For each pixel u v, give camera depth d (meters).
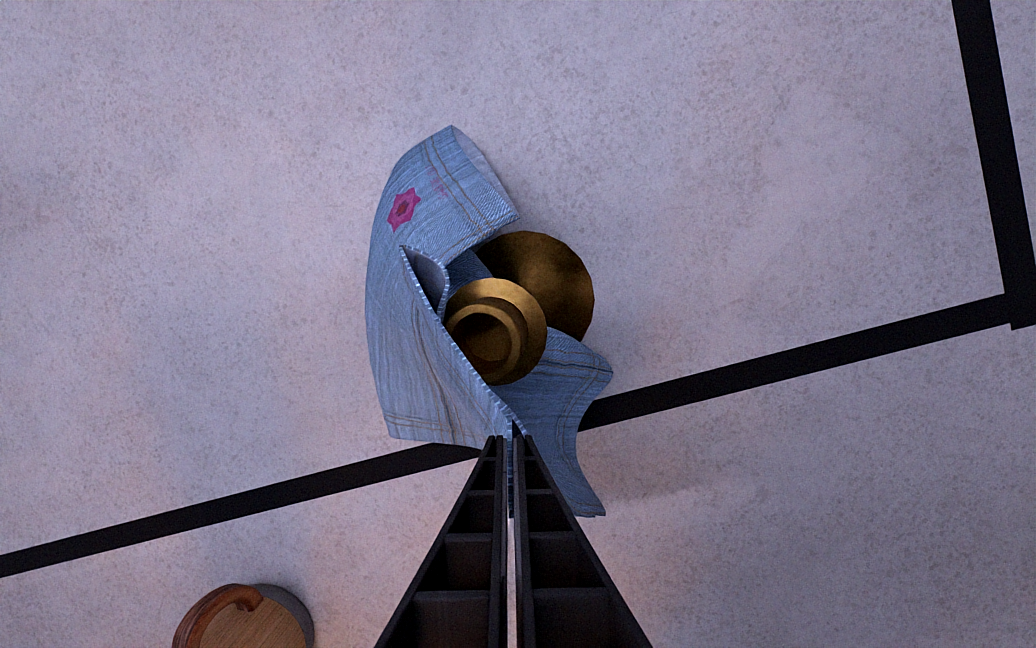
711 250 0.345
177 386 0.402
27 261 0.400
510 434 0.148
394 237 0.306
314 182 0.367
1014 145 0.316
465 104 0.348
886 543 0.361
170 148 0.374
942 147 0.321
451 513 0.109
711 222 0.342
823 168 0.330
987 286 0.330
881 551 0.362
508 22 0.337
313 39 0.352
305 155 0.364
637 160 0.341
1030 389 0.336
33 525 0.436
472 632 0.088
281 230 0.374
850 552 0.365
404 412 0.368
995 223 0.324
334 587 0.414
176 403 0.404
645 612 0.388
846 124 0.325
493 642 0.077
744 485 0.366
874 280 0.337
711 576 0.378
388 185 0.336
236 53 0.359
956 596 0.361
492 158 0.351
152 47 0.365
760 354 0.351
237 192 0.374
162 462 0.414
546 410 0.339
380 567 0.407
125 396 0.408
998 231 0.324
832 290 0.340
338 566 0.411
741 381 0.355
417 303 0.201
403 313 0.294
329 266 0.375
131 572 0.433
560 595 0.087
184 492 0.416
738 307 0.348
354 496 0.400
